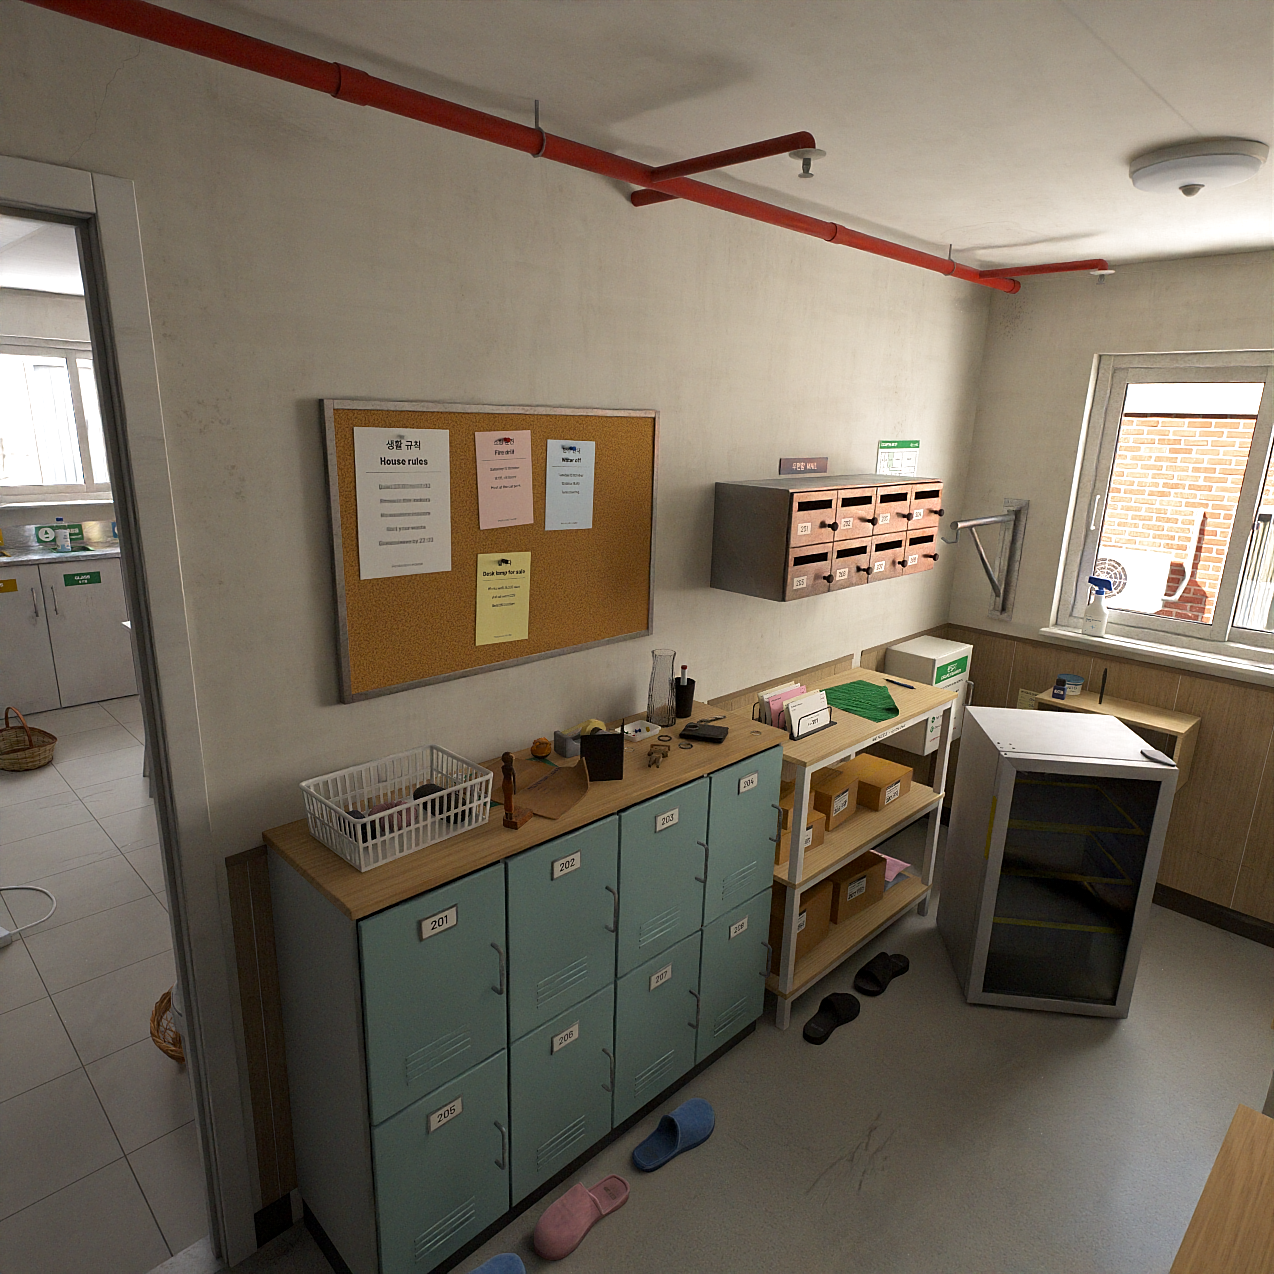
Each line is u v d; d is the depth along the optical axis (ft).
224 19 4.270
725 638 8.550
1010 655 11.632
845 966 9.405
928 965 9.471
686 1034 7.333
